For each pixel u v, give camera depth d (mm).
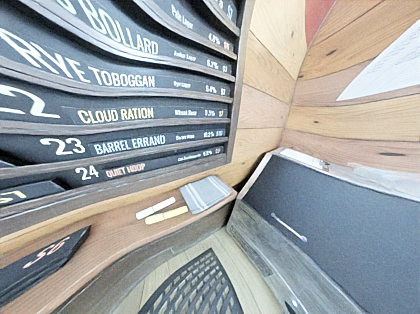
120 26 143
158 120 243
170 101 258
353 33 483
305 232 346
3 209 158
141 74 185
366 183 361
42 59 126
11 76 121
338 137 543
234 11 227
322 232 321
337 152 557
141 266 501
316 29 538
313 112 626
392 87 435
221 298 525
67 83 132
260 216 515
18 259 192
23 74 122
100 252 180
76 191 185
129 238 207
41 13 118
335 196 340
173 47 192
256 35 318
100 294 399
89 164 182
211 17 205
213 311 494
